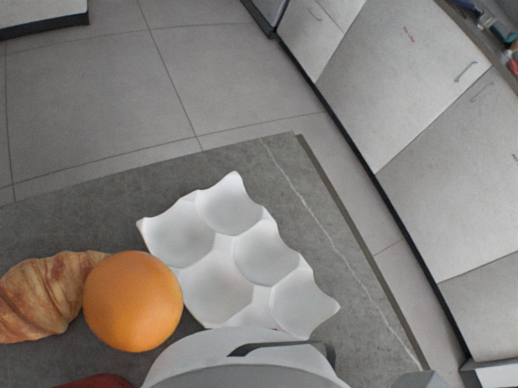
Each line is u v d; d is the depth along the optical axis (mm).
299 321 292
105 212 289
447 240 1296
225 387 63
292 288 302
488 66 942
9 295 194
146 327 198
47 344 221
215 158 354
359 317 321
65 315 218
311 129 1720
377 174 1556
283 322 284
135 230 291
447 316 1451
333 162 1662
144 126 1407
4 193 1066
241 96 1671
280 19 1853
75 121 1306
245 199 318
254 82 1752
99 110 1369
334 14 1462
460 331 1397
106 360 232
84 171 1223
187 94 1567
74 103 1343
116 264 209
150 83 1528
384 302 338
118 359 236
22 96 1268
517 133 925
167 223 289
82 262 240
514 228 1015
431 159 1269
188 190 327
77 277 231
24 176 1124
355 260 351
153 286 207
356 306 326
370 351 307
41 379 206
